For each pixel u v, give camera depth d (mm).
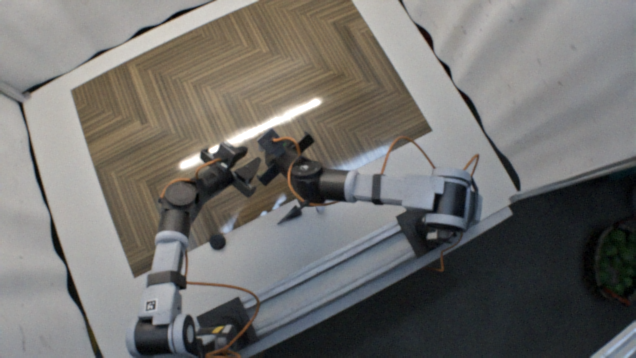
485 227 992
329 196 625
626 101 584
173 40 1102
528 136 890
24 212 877
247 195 756
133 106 1054
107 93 1062
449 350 1670
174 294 526
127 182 1004
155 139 1032
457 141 1042
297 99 1062
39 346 719
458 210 539
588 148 721
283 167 712
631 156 579
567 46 642
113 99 1058
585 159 736
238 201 996
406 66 1091
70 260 956
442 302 1719
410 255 942
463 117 1058
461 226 537
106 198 993
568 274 1748
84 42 1030
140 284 946
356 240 979
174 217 614
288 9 1128
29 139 1875
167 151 1025
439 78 1084
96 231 975
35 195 965
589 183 1853
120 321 924
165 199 641
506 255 1769
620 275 1704
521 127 895
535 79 766
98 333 915
